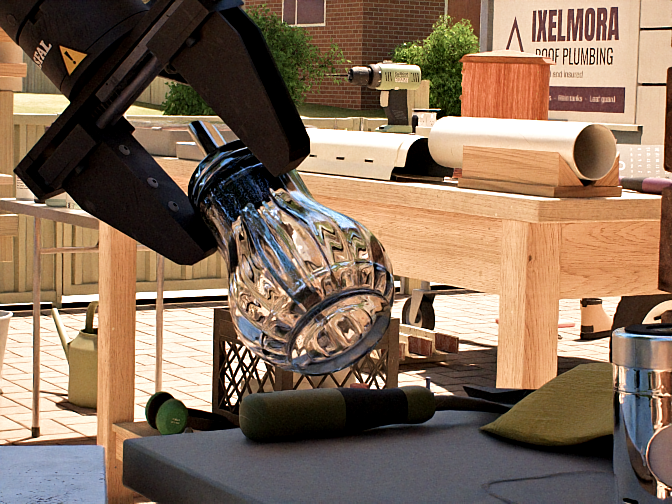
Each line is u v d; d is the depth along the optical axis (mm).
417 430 988
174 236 783
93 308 5511
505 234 2681
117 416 4086
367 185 2994
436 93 31338
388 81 4010
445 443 953
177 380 5962
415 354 6371
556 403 959
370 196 2986
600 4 5278
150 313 7685
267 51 768
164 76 854
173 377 6013
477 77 3096
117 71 775
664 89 5039
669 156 1168
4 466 895
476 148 2798
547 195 2626
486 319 7770
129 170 784
